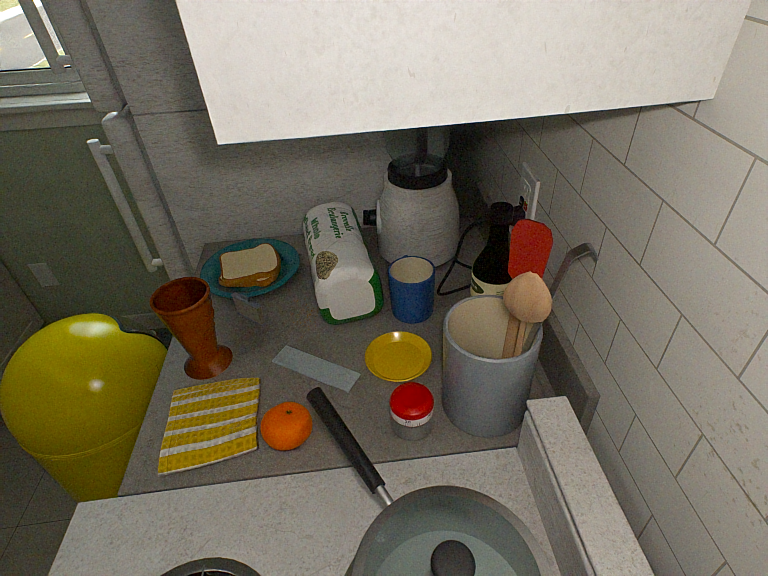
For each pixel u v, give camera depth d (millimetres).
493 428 656
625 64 353
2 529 1555
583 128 586
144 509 621
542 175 725
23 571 1455
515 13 325
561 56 345
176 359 820
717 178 381
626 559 452
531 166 766
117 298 2123
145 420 727
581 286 634
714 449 417
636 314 512
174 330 717
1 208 1812
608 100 369
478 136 1061
